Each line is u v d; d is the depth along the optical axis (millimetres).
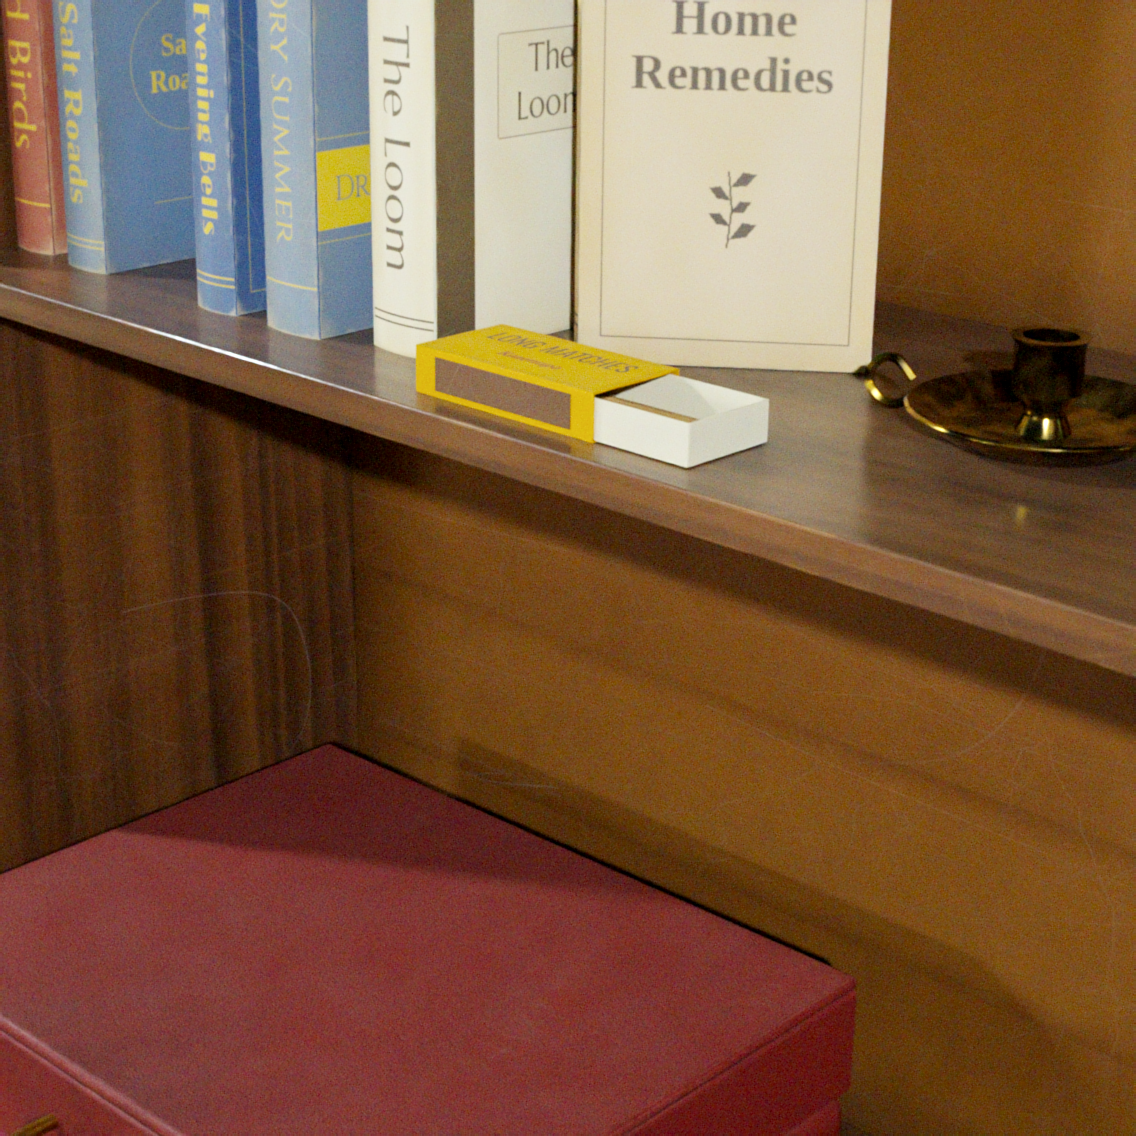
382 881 1240
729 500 838
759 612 1248
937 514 825
